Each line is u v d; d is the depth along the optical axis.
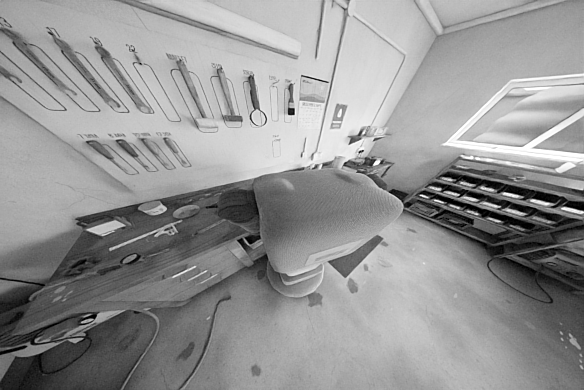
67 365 0.752
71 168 0.587
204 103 0.667
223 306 1.013
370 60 1.081
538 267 1.282
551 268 1.246
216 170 0.945
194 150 0.783
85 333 0.865
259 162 1.112
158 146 0.679
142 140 0.605
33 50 0.383
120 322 0.916
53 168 0.560
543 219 1.222
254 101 0.747
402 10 0.949
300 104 0.992
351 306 1.044
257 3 0.568
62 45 0.398
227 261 0.924
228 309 0.999
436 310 1.043
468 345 0.885
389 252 1.481
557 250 1.223
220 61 0.602
